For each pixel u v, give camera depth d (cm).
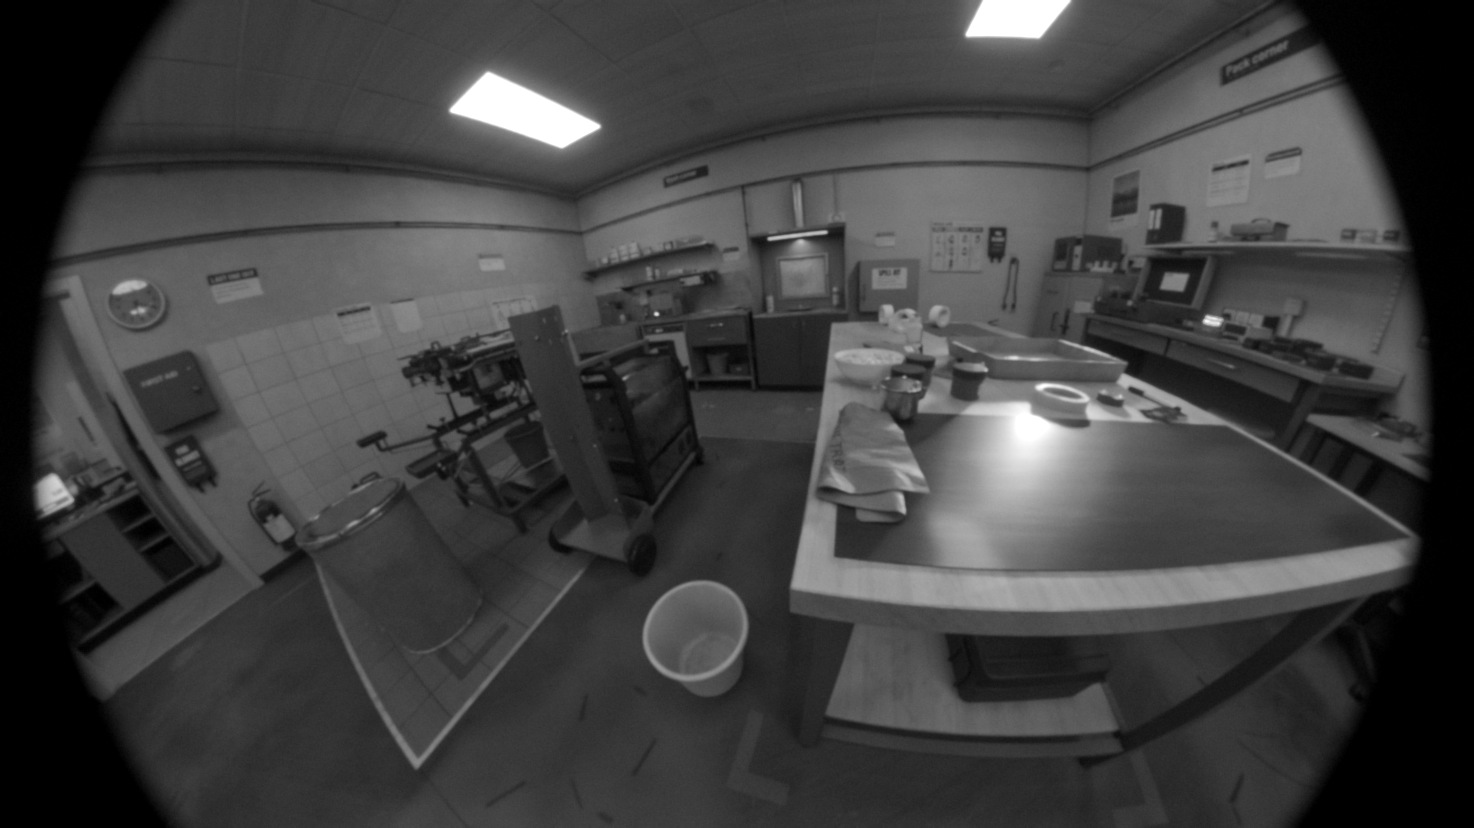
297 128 72.8
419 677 70.5
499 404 184.1
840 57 148.1
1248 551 10.5
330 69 57.0
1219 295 81.3
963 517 25.7
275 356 104.8
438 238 202.7
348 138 104.3
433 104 117.3
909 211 248.3
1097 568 16.6
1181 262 98.0
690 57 144.2
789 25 120.2
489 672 77.3
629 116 203.4
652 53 135.3
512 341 145.0
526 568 124.0
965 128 194.6
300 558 114.7
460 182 208.0
